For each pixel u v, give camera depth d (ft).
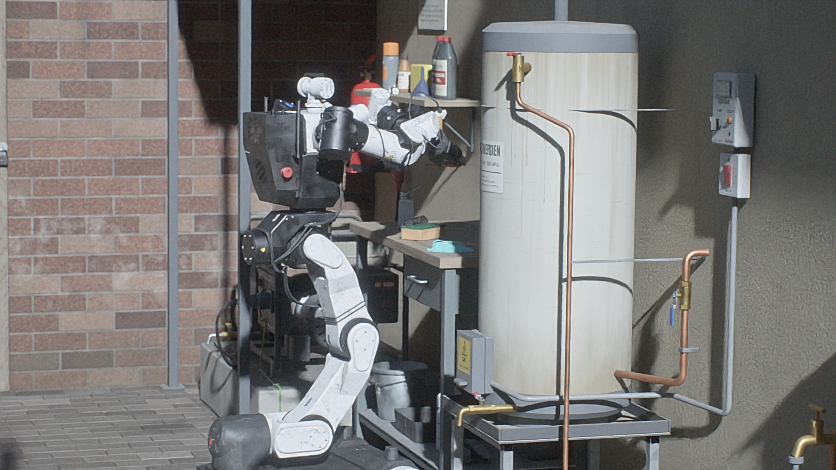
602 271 19.617
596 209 19.510
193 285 29.588
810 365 17.382
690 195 19.633
